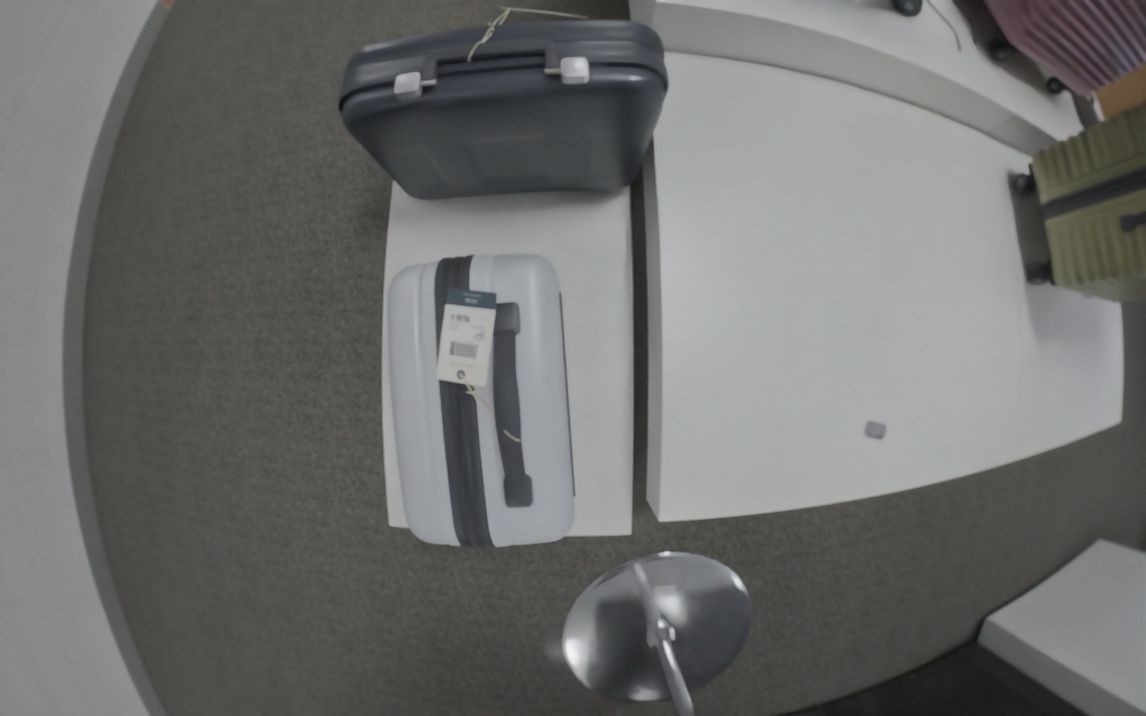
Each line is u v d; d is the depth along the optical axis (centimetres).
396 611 72.0
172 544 72.3
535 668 71.5
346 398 73.6
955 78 46.4
